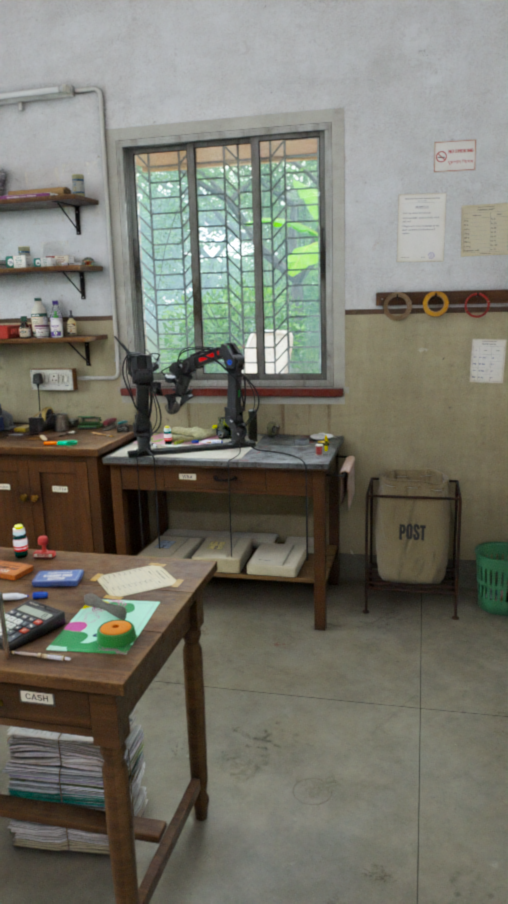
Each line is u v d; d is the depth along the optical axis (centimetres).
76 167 345.8
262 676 272.0
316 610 306.0
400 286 322.7
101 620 152.4
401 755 222.3
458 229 311.5
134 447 330.6
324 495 294.0
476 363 322.2
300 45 309.8
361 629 307.7
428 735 231.9
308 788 208.6
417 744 227.5
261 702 254.4
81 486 319.1
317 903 168.0
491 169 303.0
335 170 317.8
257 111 320.3
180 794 207.6
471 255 312.6
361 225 320.8
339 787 208.6
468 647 288.8
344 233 323.0
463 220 310.1
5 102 343.4
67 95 335.5
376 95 307.2
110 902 169.8
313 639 300.1
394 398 334.5
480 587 320.7
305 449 315.8
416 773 213.5
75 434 346.0
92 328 362.5
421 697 254.2
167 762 222.4
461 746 225.6
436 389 329.0
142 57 326.7
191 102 326.2
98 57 331.4
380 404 336.7
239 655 288.5
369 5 299.7
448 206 310.4
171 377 338.9
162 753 227.0
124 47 327.6
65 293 361.8
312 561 329.4
